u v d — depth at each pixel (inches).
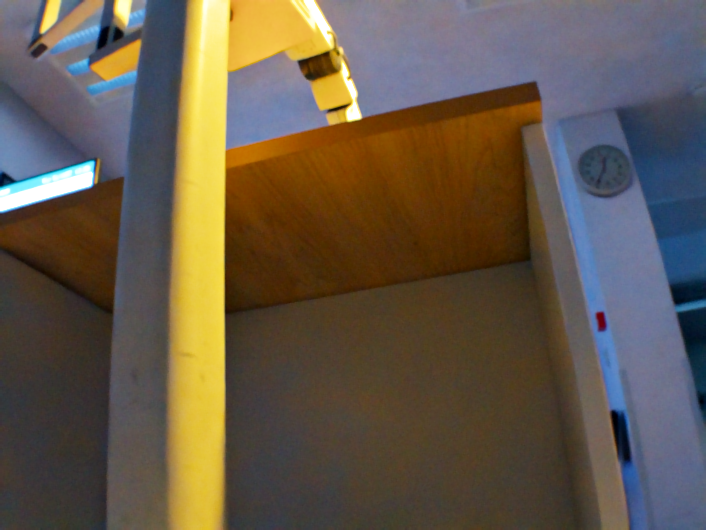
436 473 38.78
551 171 27.70
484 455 38.44
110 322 45.13
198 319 22.98
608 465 22.53
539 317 40.84
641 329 124.64
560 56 127.98
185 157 25.11
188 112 26.04
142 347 22.00
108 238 35.44
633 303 127.08
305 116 140.81
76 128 136.58
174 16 28.26
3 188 63.69
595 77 134.45
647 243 130.96
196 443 21.04
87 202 32.01
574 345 24.60
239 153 30.51
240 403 43.95
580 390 23.88
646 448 115.69
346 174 31.63
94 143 142.16
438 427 39.86
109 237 35.35
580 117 146.49
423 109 28.73
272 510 40.47
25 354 35.79
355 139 29.12
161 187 24.44
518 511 36.60
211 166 26.32
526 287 41.83
